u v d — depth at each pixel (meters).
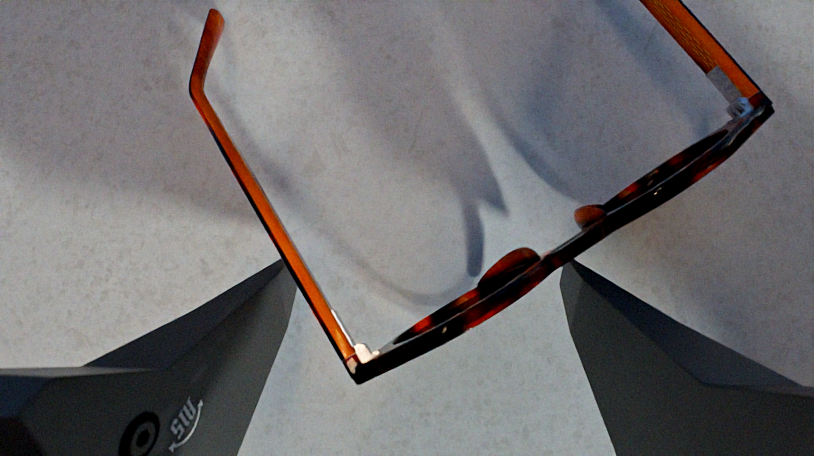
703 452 0.070
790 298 0.136
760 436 0.059
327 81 0.150
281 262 0.120
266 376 0.111
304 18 0.154
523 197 0.142
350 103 0.148
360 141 0.146
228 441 0.096
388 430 0.132
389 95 0.149
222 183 0.145
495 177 0.144
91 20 0.155
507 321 0.137
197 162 0.146
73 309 0.139
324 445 0.132
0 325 0.139
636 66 0.149
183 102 0.150
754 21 0.151
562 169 0.144
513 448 0.131
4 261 0.142
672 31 0.126
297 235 0.142
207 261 0.141
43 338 0.138
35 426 0.051
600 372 0.102
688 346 0.079
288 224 0.142
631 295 0.099
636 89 0.148
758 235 0.139
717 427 0.067
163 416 0.074
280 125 0.148
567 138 0.145
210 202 0.144
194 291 0.140
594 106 0.147
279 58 0.151
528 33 0.151
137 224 0.143
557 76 0.149
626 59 0.149
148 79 0.151
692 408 0.072
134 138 0.148
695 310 0.136
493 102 0.148
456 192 0.143
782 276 0.137
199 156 0.147
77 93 0.151
